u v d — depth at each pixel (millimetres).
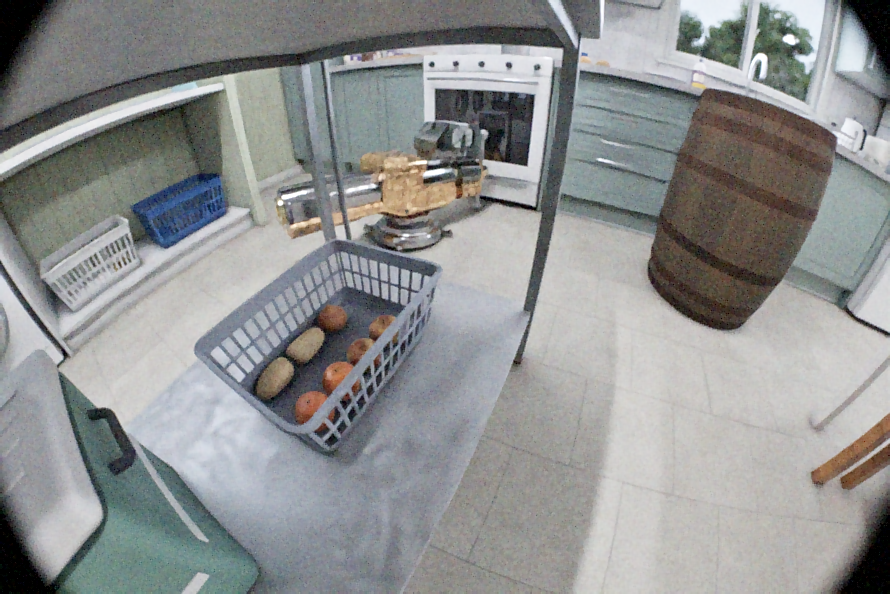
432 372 656
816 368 798
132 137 1220
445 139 1348
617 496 600
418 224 1493
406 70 1674
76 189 996
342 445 517
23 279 620
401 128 1948
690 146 903
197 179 1632
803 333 968
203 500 394
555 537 542
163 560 173
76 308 899
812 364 818
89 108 275
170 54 275
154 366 867
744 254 801
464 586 471
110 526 131
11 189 629
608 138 1441
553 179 585
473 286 1257
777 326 1021
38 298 719
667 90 1143
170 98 974
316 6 260
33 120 192
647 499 580
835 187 858
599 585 444
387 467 489
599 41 1513
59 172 870
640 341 1003
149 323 1044
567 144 532
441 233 1551
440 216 1786
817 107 972
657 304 1164
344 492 447
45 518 82
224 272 1351
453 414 576
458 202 1959
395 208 1359
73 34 90
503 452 718
